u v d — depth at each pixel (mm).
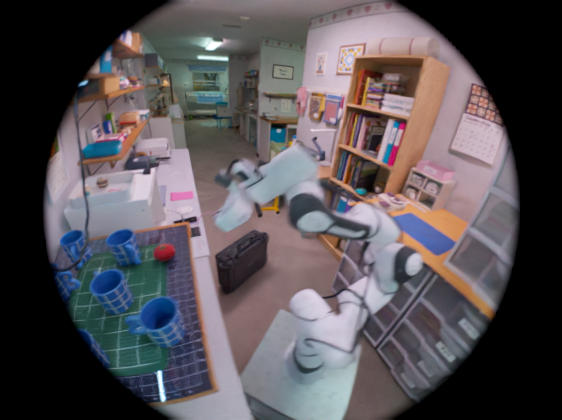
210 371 418
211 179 3515
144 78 3063
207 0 1739
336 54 2009
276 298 1681
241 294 1684
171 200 1465
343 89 2029
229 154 4743
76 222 720
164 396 353
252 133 5743
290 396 683
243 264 1628
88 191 755
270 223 2568
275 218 2671
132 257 629
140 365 395
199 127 7095
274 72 3913
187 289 590
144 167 1767
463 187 1206
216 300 836
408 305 1061
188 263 675
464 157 1169
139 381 366
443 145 1279
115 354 400
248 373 742
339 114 2047
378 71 1585
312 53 2357
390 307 1251
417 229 1085
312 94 2434
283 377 740
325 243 2263
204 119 8567
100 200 729
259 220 2603
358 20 1651
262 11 2125
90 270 590
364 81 1518
